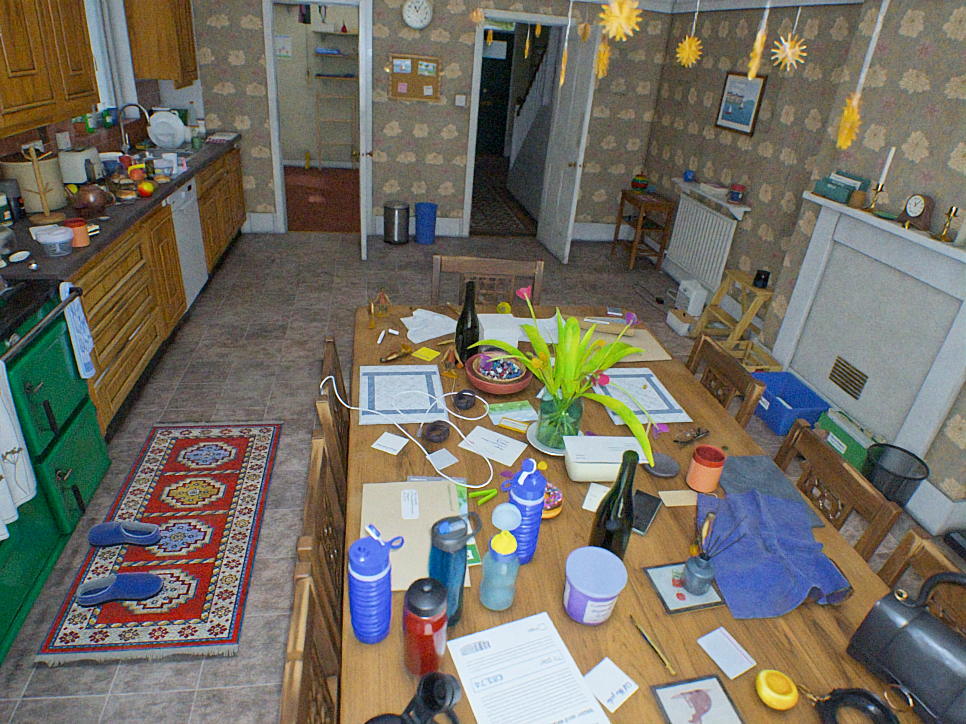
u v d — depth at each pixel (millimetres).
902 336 2652
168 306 3262
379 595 984
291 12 7370
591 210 5947
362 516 1319
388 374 1896
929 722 945
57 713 1540
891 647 994
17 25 2192
